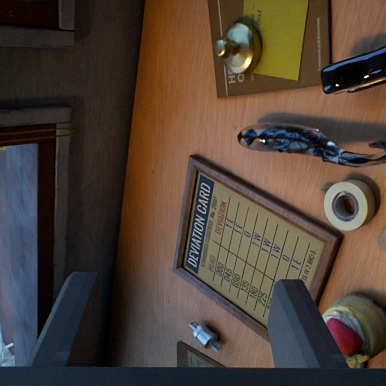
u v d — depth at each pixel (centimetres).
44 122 66.7
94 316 14.3
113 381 8.6
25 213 77.2
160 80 70.7
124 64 71.7
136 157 79.8
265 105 60.0
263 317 71.1
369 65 45.6
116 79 72.1
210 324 80.4
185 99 68.6
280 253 65.2
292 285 15.1
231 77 61.5
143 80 73.1
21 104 63.9
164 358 92.8
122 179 83.9
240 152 64.9
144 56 71.4
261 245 67.0
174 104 70.3
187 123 69.8
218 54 56.4
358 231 56.8
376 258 56.4
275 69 56.9
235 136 64.7
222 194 68.9
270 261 66.8
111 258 93.0
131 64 72.6
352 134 53.7
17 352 99.0
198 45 64.1
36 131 62.9
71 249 84.3
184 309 83.8
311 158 58.0
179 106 69.8
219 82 63.0
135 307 94.0
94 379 8.6
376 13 48.1
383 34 48.3
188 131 70.1
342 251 59.1
